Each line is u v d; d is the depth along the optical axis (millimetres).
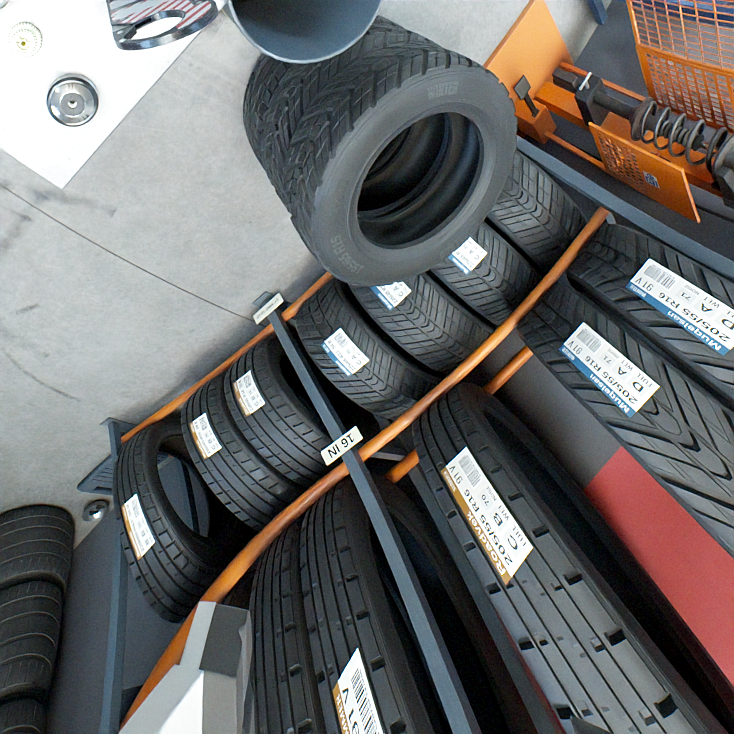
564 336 898
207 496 1679
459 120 1307
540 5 1829
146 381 1826
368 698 783
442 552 1112
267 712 875
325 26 1132
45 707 1642
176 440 1876
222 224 1683
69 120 513
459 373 1115
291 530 1088
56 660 1850
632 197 1444
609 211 1091
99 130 540
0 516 1832
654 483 1034
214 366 1902
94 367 1726
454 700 775
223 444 1326
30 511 1864
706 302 758
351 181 1019
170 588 1262
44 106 515
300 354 1548
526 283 1259
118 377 1778
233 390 1468
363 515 1007
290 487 1240
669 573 981
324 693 824
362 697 787
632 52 1796
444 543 1199
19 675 1560
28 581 1705
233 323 1845
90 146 542
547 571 721
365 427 1456
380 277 1142
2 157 1397
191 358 1848
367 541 946
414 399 1270
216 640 94
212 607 100
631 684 670
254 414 1342
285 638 904
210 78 1522
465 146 1351
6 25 481
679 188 1086
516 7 1824
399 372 1260
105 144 1482
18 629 1607
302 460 1225
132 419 1890
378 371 1273
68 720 1700
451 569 1090
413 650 1079
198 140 1567
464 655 1068
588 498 1042
